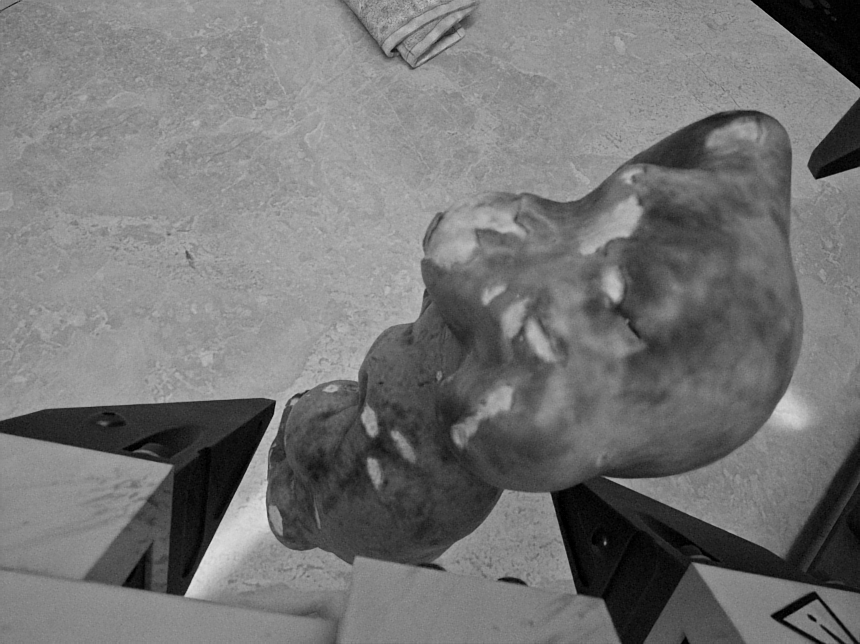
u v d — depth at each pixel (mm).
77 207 358
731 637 66
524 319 52
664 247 51
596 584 102
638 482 356
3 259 342
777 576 83
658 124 446
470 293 60
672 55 471
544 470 51
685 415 51
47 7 400
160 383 333
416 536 111
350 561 129
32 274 342
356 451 114
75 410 87
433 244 66
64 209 357
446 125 417
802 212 440
